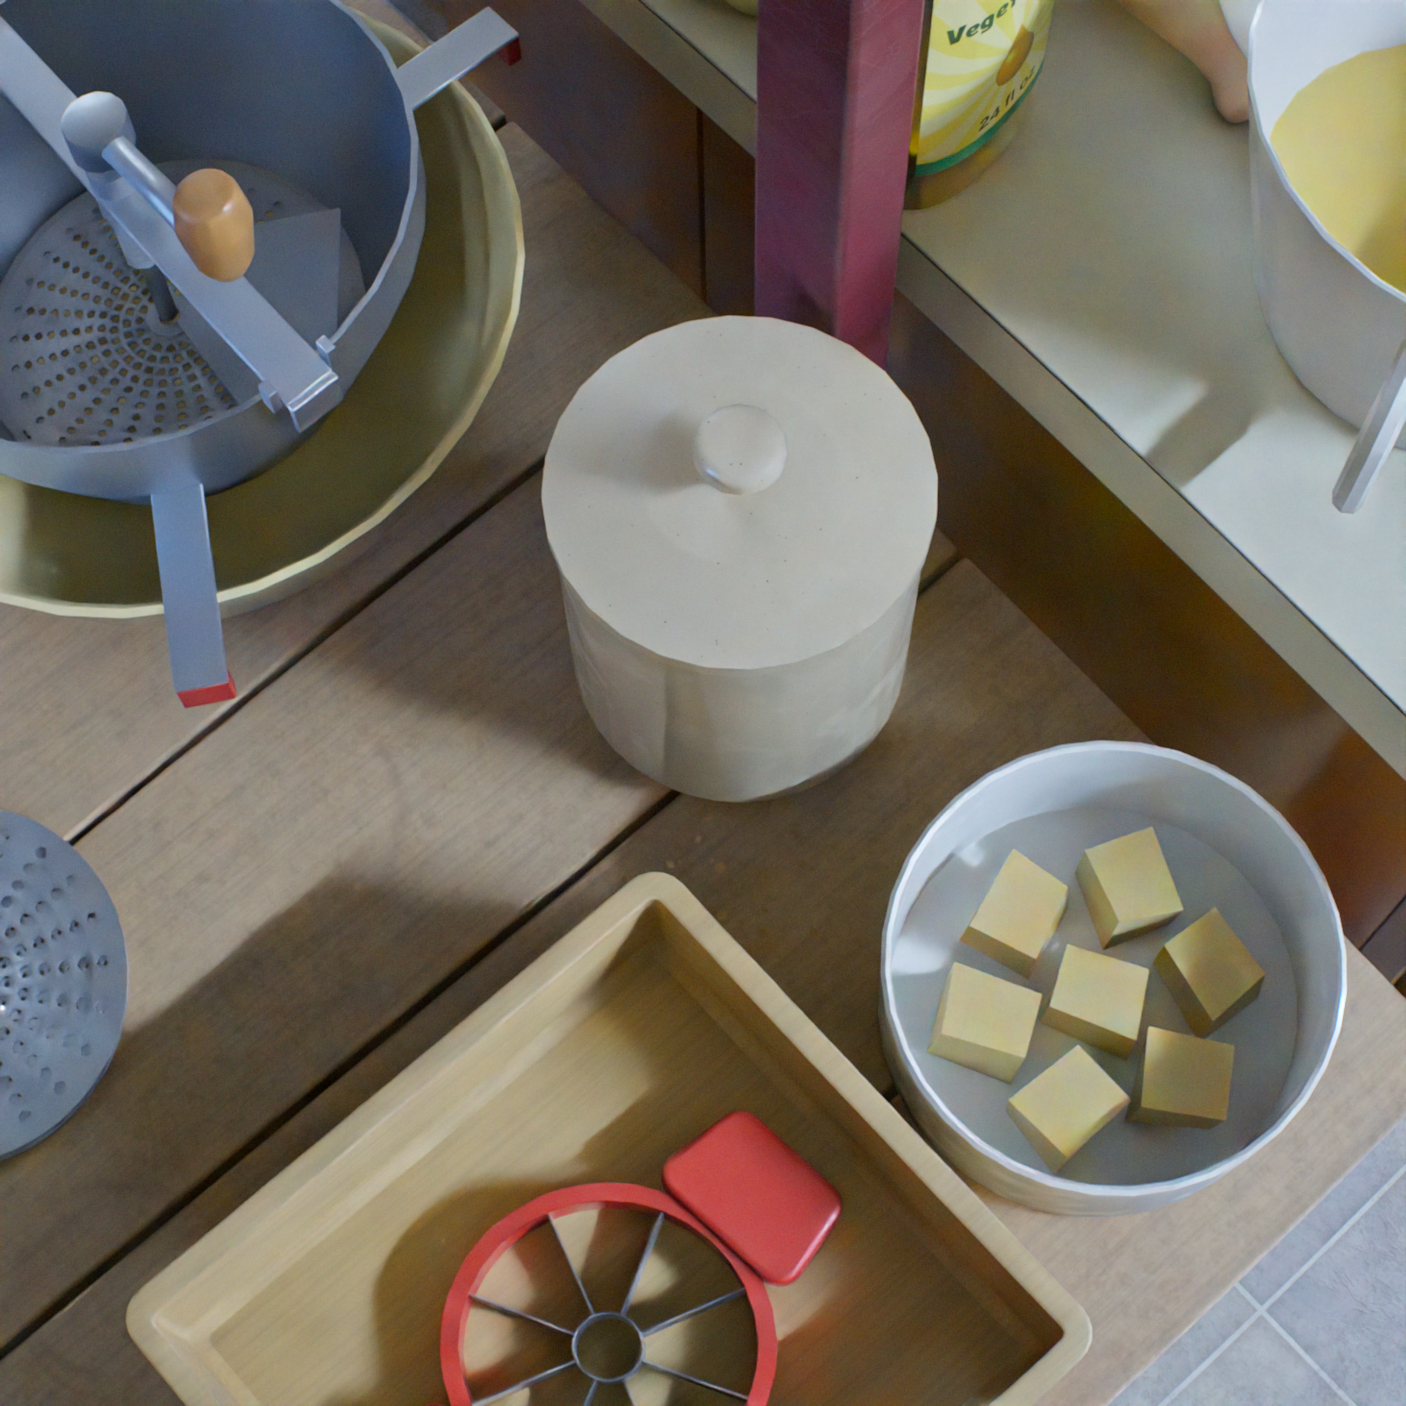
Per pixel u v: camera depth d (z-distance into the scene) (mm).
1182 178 835
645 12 867
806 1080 806
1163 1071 807
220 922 858
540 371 936
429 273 908
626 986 836
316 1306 796
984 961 848
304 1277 799
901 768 879
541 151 972
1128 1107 828
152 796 874
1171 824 861
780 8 662
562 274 951
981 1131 827
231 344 756
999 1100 831
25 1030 840
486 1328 794
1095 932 852
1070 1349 744
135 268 875
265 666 892
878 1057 841
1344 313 725
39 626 898
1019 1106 804
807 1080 805
